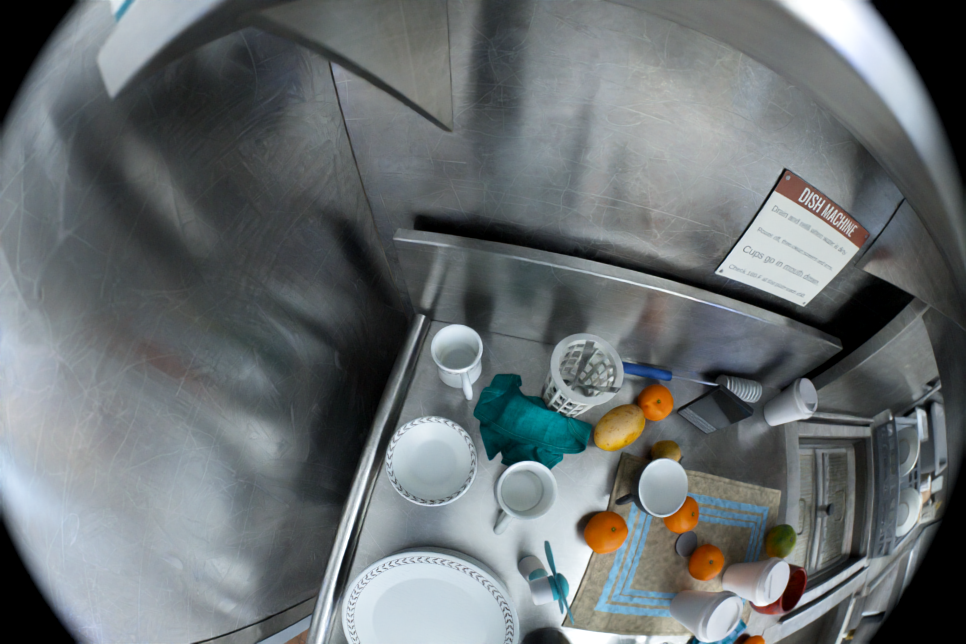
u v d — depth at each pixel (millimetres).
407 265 482
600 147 289
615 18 165
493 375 551
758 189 244
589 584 346
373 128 331
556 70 230
